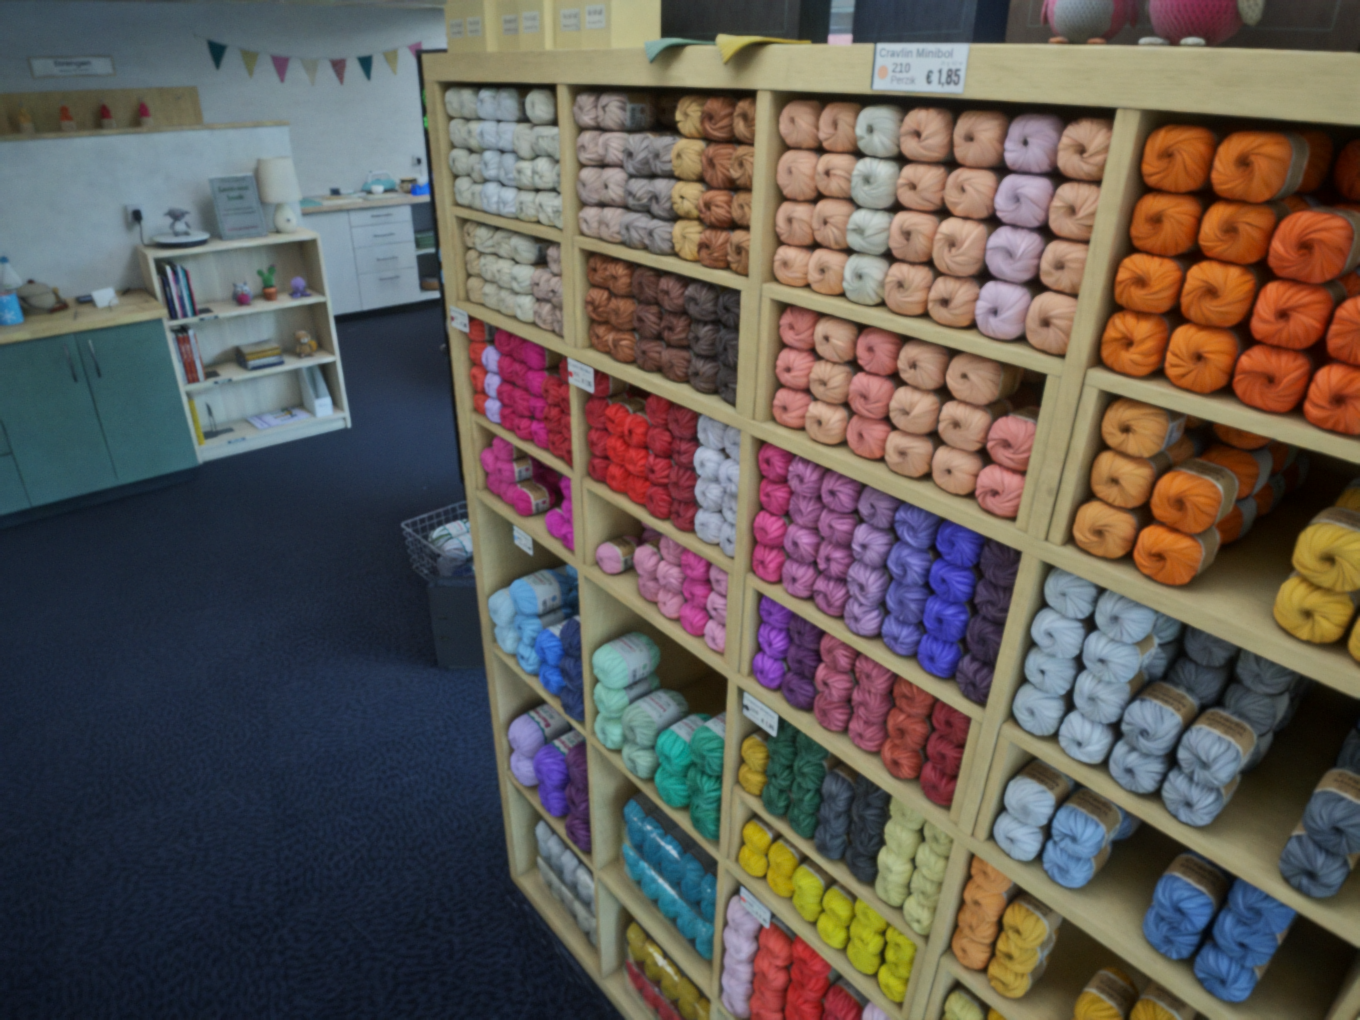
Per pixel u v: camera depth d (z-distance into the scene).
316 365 4.647
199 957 1.886
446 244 1.389
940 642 0.853
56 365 3.510
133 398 3.751
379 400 5.121
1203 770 0.668
